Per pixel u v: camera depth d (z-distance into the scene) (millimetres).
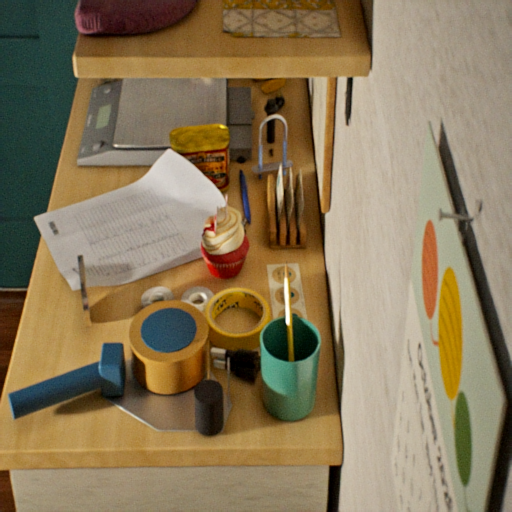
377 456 927
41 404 1237
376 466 935
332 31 974
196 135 1591
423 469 646
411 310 687
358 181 1067
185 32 975
